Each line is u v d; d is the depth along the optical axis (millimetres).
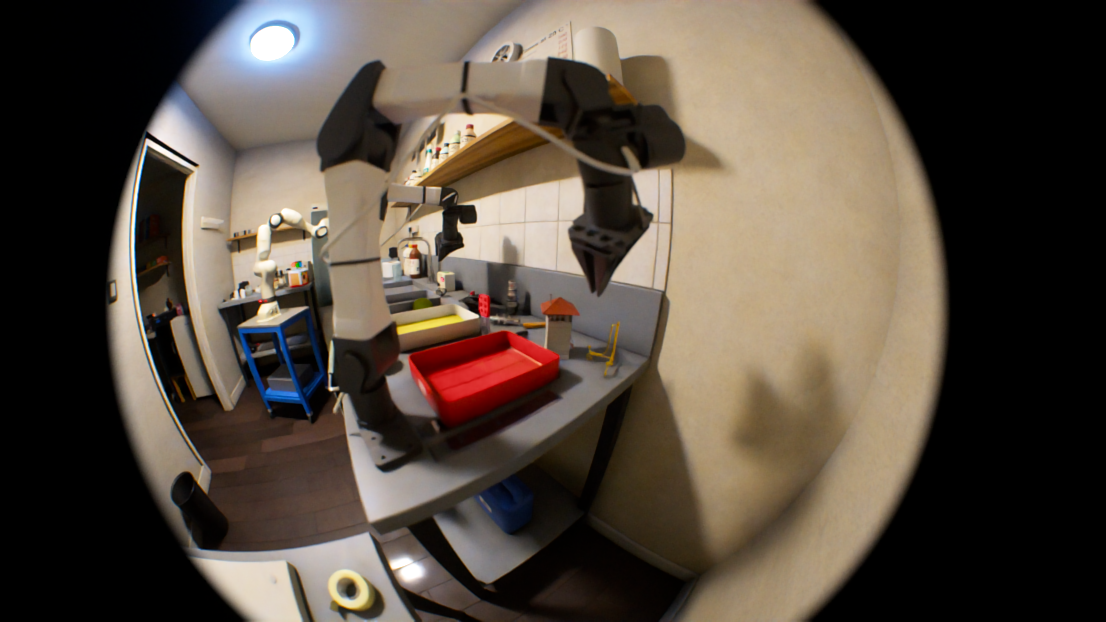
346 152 163
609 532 681
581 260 298
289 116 907
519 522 597
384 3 335
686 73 294
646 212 256
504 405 364
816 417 213
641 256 516
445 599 395
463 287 1190
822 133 120
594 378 445
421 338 540
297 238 1710
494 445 281
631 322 547
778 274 289
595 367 487
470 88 167
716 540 351
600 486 717
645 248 504
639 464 586
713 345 416
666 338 503
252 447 688
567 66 154
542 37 529
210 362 703
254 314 1471
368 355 231
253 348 1274
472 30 711
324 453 944
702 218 393
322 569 94
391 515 159
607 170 195
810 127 138
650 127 178
